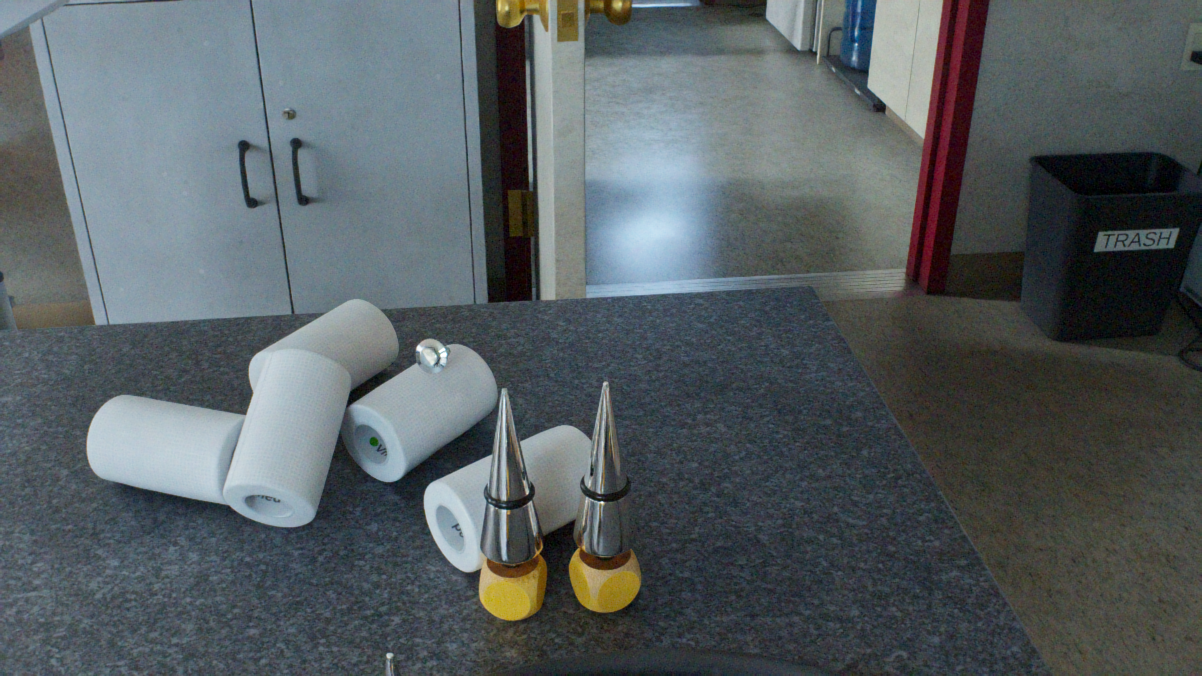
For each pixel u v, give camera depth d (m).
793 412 0.641
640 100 4.253
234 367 0.681
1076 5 2.579
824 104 4.227
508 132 2.547
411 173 2.106
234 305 2.188
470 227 2.175
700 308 0.749
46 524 0.550
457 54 2.011
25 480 0.581
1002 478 2.208
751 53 4.825
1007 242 2.859
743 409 0.644
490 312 0.743
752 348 0.703
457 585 0.515
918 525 0.554
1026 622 1.860
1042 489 2.176
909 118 3.707
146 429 0.550
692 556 0.534
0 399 0.648
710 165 3.669
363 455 0.582
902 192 3.481
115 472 0.557
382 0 1.950
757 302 0.757
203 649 0.479
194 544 0.539
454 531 0.527
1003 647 0.482
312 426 0.538
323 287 2.194
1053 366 2.579
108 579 0.516
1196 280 2.742
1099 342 2.676
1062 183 2.710
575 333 0.719
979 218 2.816
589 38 5.021
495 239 2.681
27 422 0.628
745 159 3.718
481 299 2.249
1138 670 1.764
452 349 0.613
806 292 0.769
